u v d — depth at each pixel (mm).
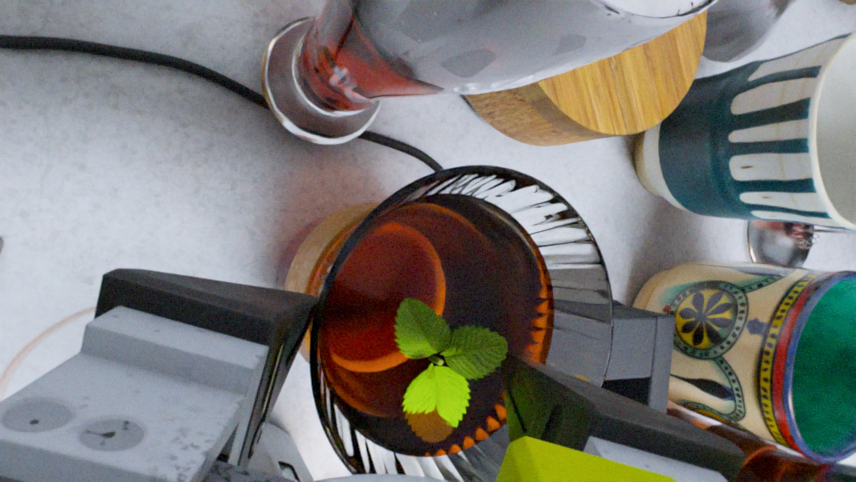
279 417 216
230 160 202
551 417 101
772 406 223
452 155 244
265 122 206
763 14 268
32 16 173
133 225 189
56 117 177
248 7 201
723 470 86
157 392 67
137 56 183
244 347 77
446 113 241
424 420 146
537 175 266
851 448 241
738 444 263
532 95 199
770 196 223
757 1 266
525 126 223
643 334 239
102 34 181
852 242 395
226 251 203
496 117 228
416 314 137
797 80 205
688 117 248
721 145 231
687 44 223
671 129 255
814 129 196
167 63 187
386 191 230
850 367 264
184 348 72
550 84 193
